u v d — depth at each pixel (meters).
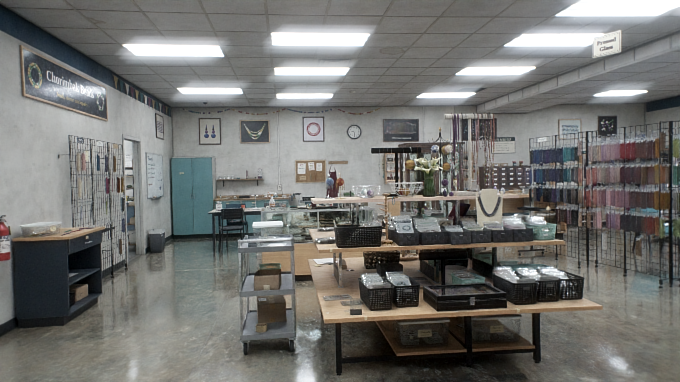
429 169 4.027
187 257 8.515
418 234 3.528
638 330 4.257
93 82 6.745
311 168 11.803
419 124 12.078
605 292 5.552
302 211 6.344
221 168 11.580
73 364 3.752
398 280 3.422
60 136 5.748
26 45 5.073
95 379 3.459
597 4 5.004
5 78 4.675
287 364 3.617
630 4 5.045
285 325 4.057
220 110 11.537
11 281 4.681
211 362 3.697
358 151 11.930
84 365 3.724
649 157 5.961
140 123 8.930
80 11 4.857
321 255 6.390
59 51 5.801
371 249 3.477
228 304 5.337
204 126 11.492
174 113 11.424
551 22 5.537
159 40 5.889
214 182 11.417
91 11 4.859
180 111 11.438
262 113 11.566
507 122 12.326
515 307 3.217
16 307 4.695
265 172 11.697
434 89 9.758
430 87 9.519
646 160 6.036
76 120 6.198
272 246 3.768
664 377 3.316
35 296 4.710
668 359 3.621
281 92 9.700
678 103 11.676
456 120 4.139
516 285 3.274
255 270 7.201
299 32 5.642
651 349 3.817
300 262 6.362
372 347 3.927
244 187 11.653
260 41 5.999
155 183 9.793
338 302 3.419
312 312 4.949
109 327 4.641
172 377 3.446
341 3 4.729
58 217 5.643
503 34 5.952
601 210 6.736
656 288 5.711
